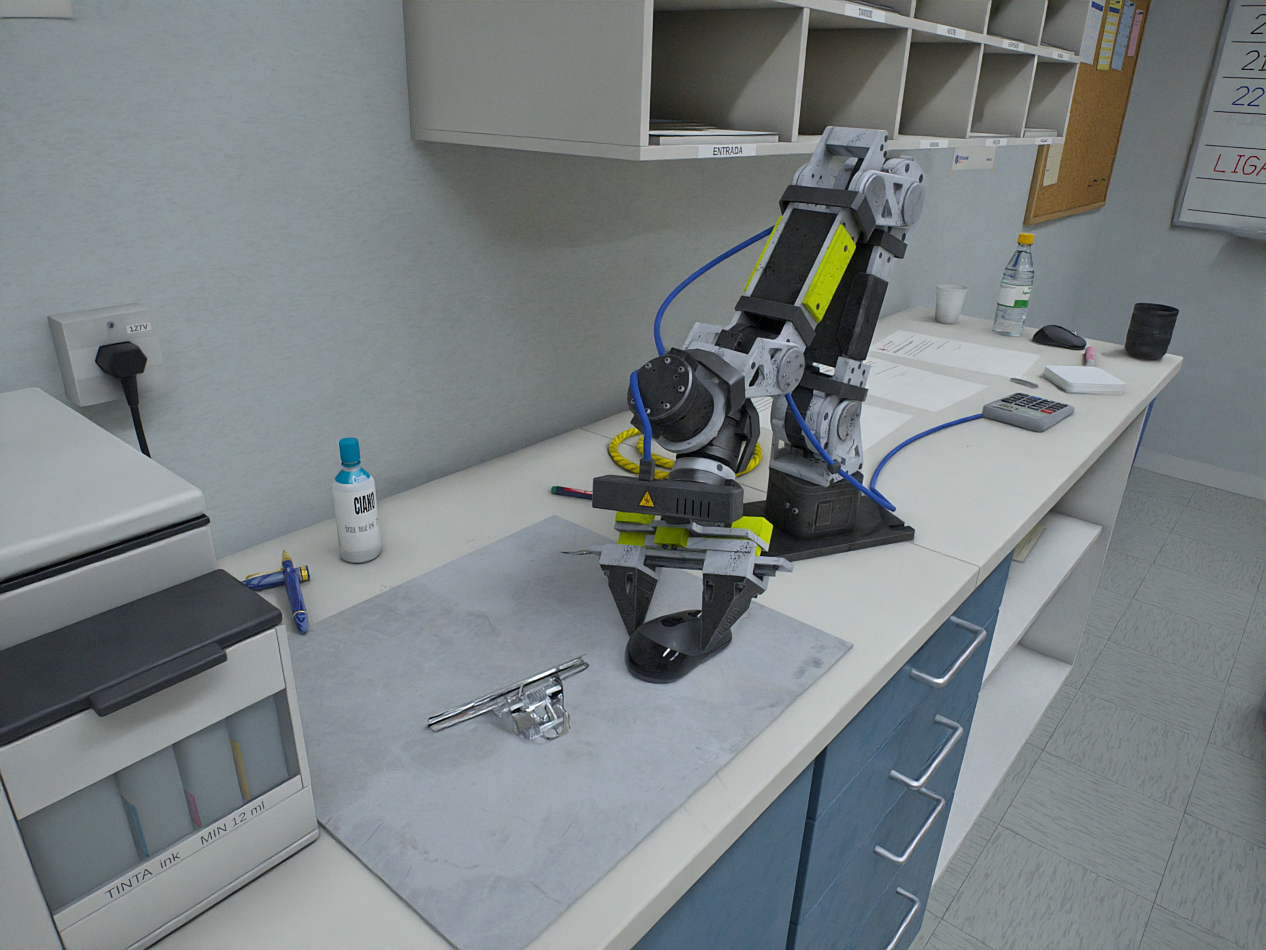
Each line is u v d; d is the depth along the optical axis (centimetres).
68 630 46.4
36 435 57.7
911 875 124.9
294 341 91.2
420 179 97.4
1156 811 183.2
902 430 131.9
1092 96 281.7
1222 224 317.1
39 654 44.3
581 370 127.9
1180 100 315.2
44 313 72.5
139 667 43.7
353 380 98.2
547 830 57.7
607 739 66.1
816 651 77.7
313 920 51.1
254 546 91.9
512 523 99.1
